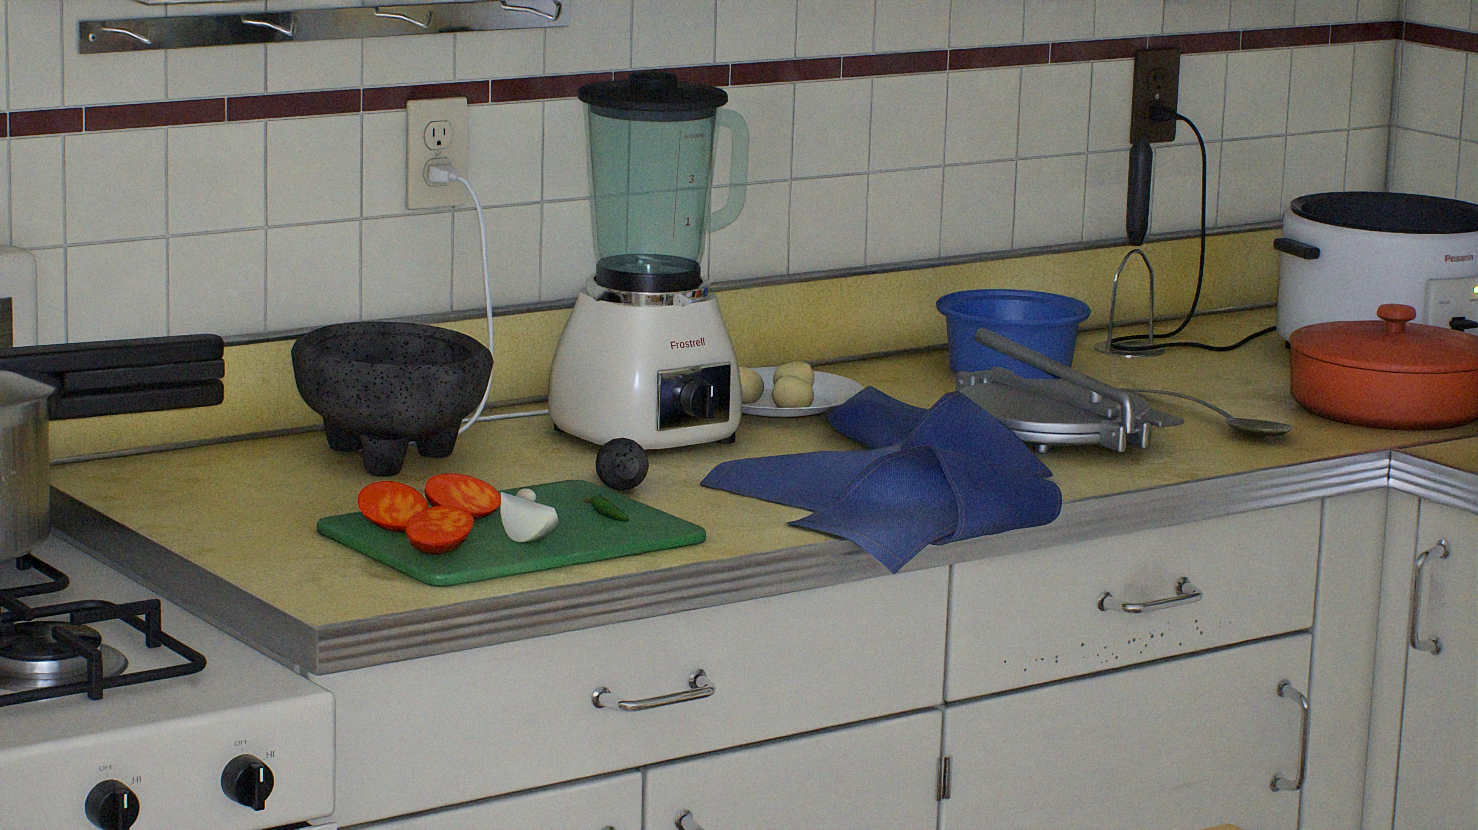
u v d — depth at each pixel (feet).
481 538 10.107
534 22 11.665
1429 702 11.756
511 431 11.533
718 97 11.161
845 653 10.529
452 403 10.840
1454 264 12.628
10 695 8.942
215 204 11.117
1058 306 12.798
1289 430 11.680
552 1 11.689
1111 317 12.990
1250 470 11.315
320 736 9.217
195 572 9.875
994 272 13.083
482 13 11.537
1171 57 13.412
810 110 12.451
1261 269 13.921
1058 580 10.991
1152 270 13.079
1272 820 11.833
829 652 10.490
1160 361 12.908
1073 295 13.347
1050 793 11.174
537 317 11.898
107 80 10.797
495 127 11.678
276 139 11.195
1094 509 10.910
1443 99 13.983
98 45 10.739
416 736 9.660
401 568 9.849
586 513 10.415
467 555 9.927
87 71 10.751
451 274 11.708
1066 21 13.080
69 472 10.831
